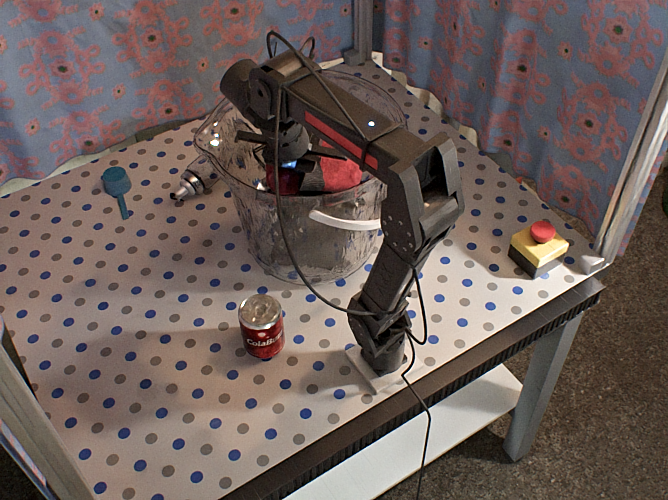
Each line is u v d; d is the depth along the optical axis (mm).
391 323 1076
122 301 1250
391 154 808
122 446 1073
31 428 711
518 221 1356
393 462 1605
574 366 2029
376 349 1079
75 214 1389
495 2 1308
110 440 1080
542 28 1225
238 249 1323
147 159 1489
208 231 1354
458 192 848
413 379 1138
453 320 1211
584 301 1243
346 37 1678
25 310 1241
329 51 1683
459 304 1232
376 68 1681
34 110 1368
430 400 1141
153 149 1509
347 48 1699
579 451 1863
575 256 1297
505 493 1795
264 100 920
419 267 946
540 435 1894
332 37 1659
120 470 1049
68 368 1163
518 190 1410
